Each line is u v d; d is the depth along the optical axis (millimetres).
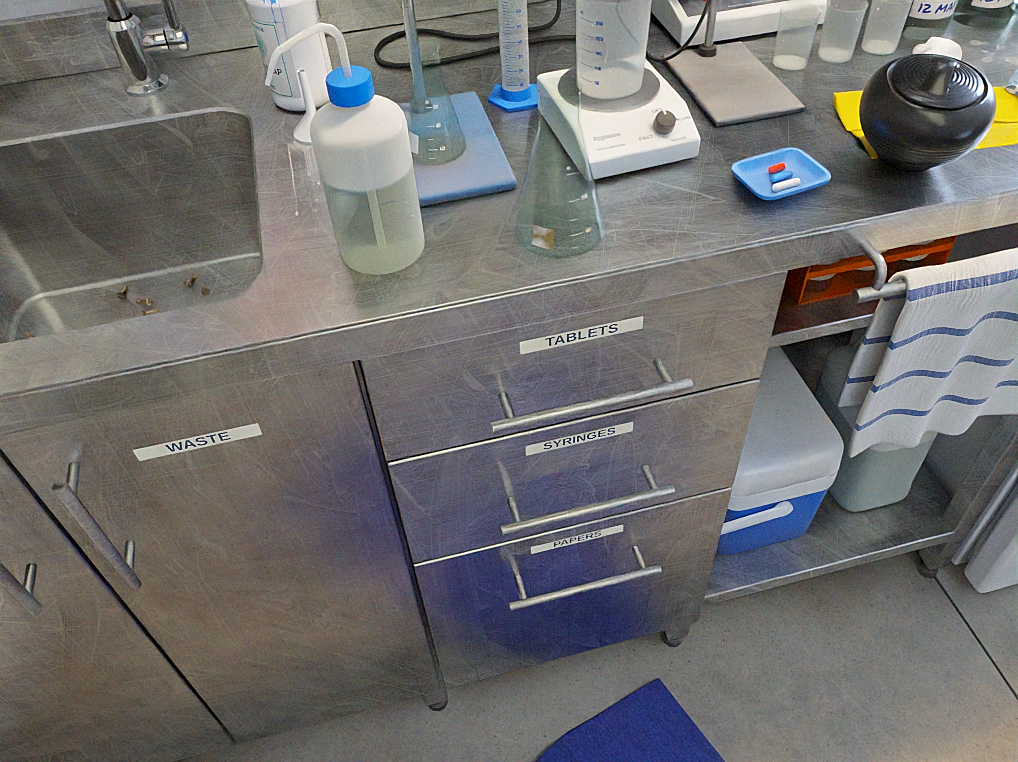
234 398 724
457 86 948
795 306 1193
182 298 1026
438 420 812
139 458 746
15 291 1015
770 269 765
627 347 805
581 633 1234
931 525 1380
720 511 1078
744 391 904
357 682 1166
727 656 1409
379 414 785
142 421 716
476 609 1102
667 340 812
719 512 1079
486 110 909
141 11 979
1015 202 784
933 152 737
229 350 674
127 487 770
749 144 840
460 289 708
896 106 732
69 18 965
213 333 685
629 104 810
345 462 822
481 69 973
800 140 841
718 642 1427
